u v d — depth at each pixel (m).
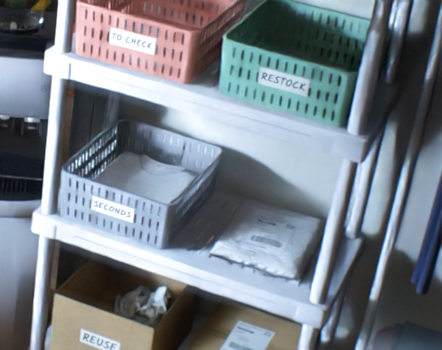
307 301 2.428
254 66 2.283
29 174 2.911
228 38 2.333
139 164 2.805
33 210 2.817
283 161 2.787
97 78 2.441
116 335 2.730
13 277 2.897
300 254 2.538
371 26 2.133
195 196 2.668
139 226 2.568
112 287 3.110
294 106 2.280
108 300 3.126
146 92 2.399
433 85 2.260
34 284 2.930
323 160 2.735
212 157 2.818
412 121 2.591
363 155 2.226
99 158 2.825
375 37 2.133
